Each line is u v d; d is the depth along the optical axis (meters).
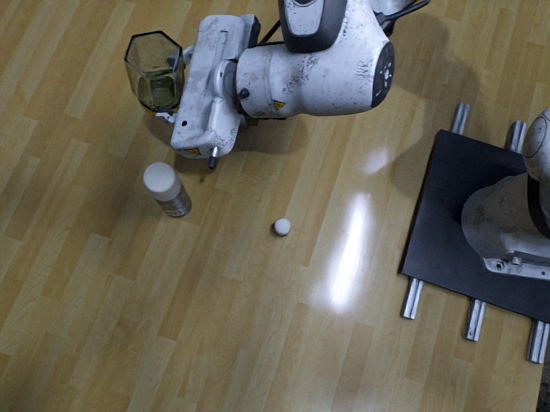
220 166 0.919
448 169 0.906
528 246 0.776
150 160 0.917
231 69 0.638
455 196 0.893
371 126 0.951
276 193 0.910
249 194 0.907
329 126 0.948
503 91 0.980
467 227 0.865
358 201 0.912
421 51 0.996
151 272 0.865
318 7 0.513
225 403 0.816
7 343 0.827
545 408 1.670
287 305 0.859
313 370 0.834
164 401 0.813
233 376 0.827
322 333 0.849
